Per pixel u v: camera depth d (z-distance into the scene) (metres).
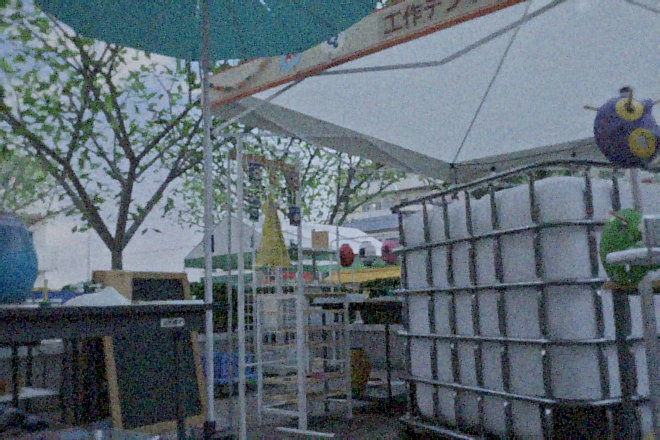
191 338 2.732
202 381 2.693
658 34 4.024
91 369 2.034
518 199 2.391
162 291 2.709
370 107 4.403
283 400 3.481
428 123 4.946
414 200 2.963
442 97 4.646
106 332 1.553
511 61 4.561
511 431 2.359
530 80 4.643
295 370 5.588
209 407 2.104
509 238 2.413
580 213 2.220
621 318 1.552
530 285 2.257
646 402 2.228
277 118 3.986
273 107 3.968
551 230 2.236
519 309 2.351
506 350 2.410
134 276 2.618
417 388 2.953
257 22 2.786
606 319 2.197
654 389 1.250
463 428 2.708
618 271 1.283
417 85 4.344
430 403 2.857
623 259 0.290
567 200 2.228
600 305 2.163
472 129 5.330
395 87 4.275
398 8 2.674
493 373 2.472
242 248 3.087
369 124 4.631
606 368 2.133
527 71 4.583
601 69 4.350
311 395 3.631
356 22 2.636
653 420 1.249
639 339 2.206
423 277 2.937
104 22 2.635
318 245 6.227
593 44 4.200
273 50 2.927
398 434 3.046
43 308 1.406
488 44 4.299
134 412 2.405
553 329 2.203
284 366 3.498
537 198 2.297
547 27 4.213
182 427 1.724
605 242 1.310
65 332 1.471
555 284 2.170
